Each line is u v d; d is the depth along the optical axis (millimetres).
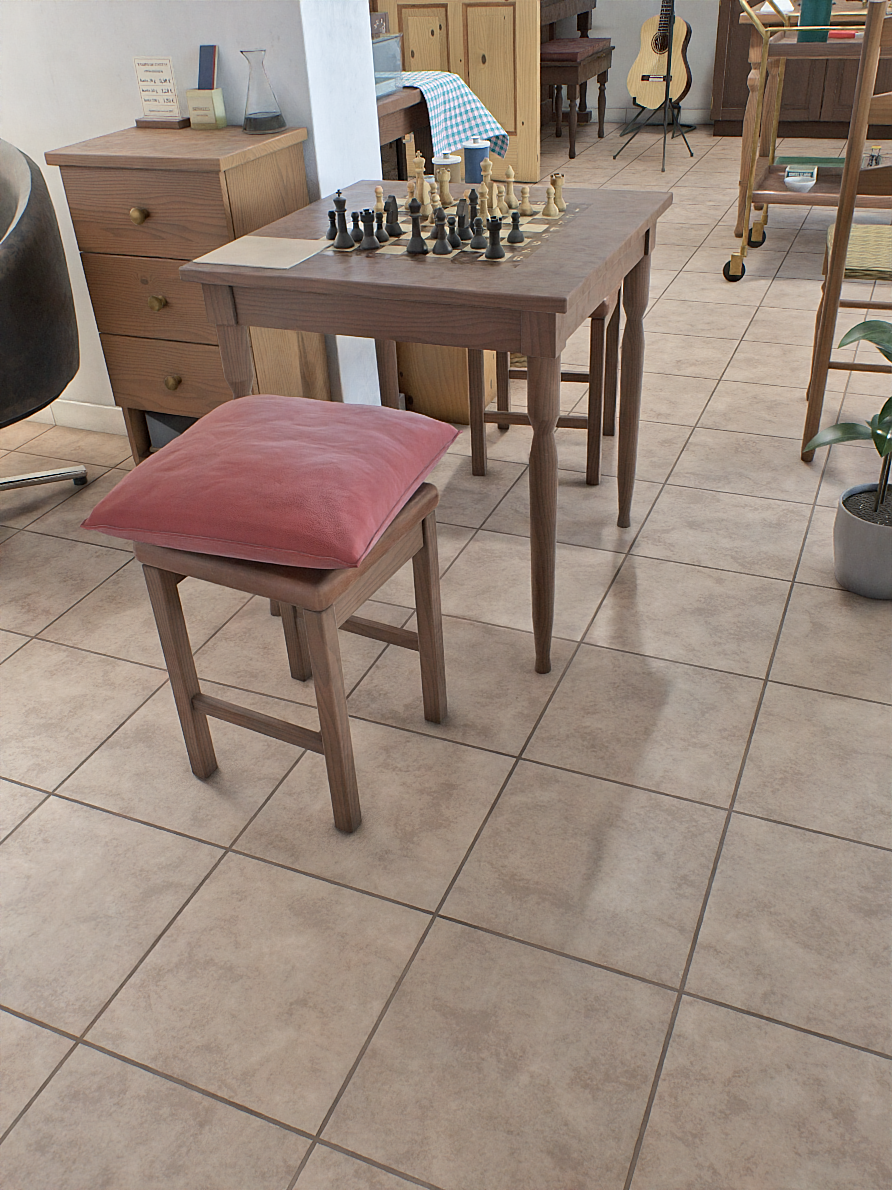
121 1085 1252
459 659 1932
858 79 2053
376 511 1333
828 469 2491
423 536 1577
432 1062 1257
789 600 2038
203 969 1386
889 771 1630
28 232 2126
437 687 1734
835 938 1376
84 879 1529
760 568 2140
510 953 1382
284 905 1469
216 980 1370
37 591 2209
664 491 2440
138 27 2230
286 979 1366
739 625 1977
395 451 1423
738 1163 1138
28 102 2440
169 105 2236
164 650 1565
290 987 1356
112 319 2258
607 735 1735
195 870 1532
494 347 1576
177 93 2275
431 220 1839
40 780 1713
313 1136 1188
